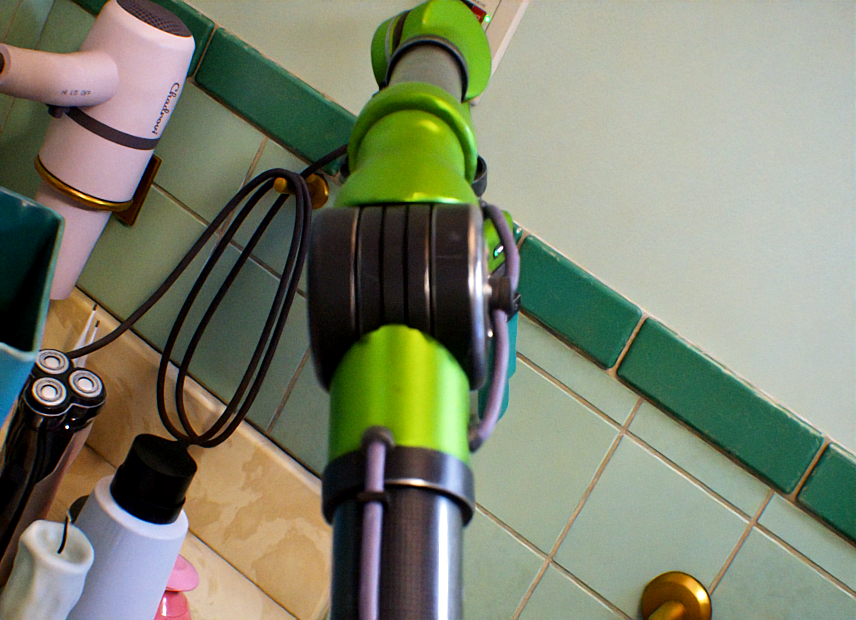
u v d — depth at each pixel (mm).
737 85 1022
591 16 1062
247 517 1196
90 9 1231
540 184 1089
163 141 1214
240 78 1174
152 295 1139
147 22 1106
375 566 533
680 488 1056
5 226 870
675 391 1047
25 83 1021
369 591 528
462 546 564
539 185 1090
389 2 1127
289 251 1114
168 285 1138
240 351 1200
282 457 1183
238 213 1190
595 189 1072
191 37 1138
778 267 1021
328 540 1166
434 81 764
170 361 1235
